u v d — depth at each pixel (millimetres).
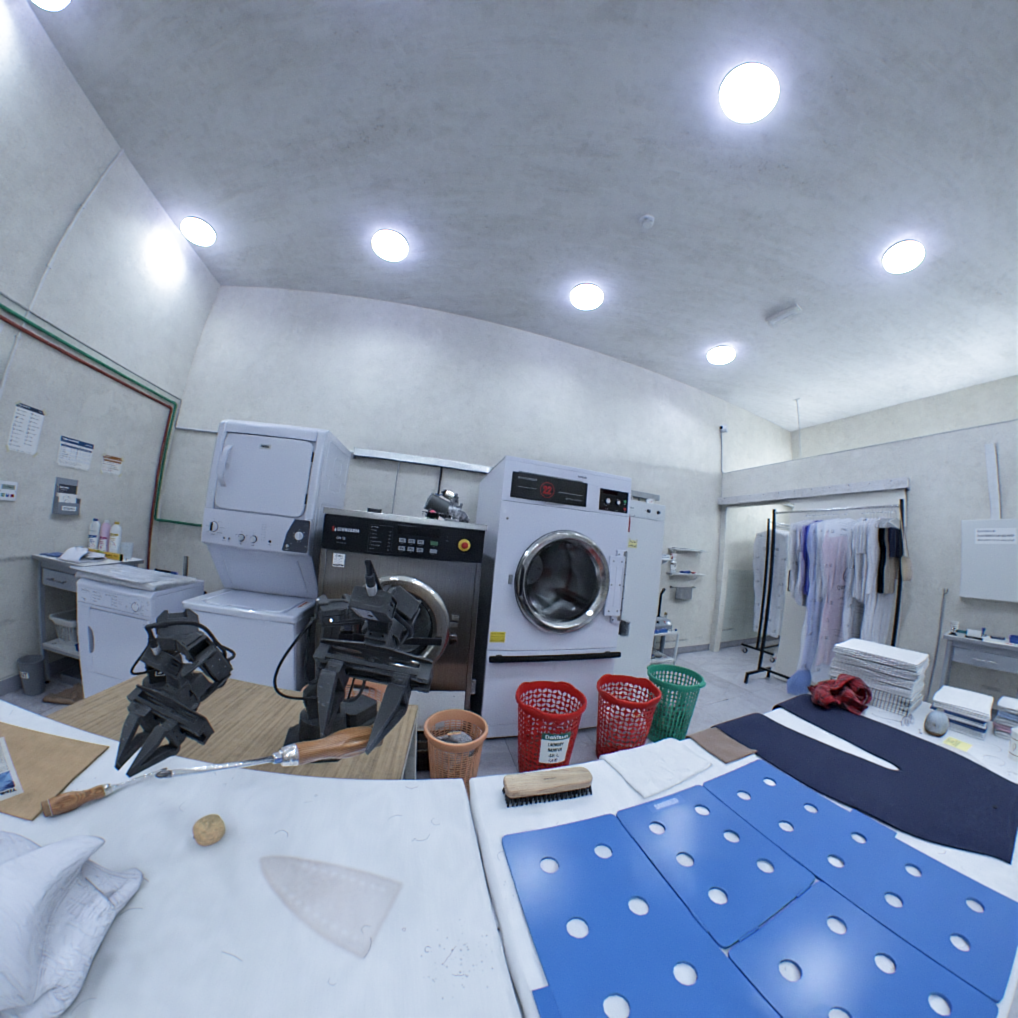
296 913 229
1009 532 1135
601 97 1047
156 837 238
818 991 122
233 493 1509
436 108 1147
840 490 2537
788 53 575
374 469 2902
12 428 797
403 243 2154
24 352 769
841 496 2547
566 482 2067
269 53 665
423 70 927
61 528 1218
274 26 545
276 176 1425
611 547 2158
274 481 1584
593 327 3201
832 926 196
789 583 3020
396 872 333
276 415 2630
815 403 3759
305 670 642
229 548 1544
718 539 4147
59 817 168
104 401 1459
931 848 238
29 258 602
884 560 1894
